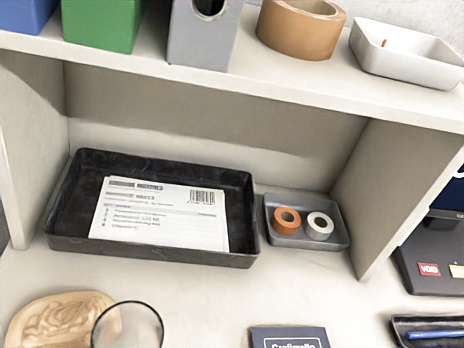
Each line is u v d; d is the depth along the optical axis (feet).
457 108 1.422
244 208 2.286
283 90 1.238
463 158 1.520
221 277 1.906
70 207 1.996
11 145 1.425
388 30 1.651
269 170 2.440
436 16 1.894
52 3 1.202
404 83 1.486
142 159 2.232
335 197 2.505
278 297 1.897
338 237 2.275
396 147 1.910
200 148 2.293
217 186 2.377
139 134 2.203
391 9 1.860
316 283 2.016
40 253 1.772
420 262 2.193
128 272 1.805
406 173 1.801
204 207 2.209
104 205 2.047
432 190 1.634
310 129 2.241
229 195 2.347
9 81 1.331
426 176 1.660
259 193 2.440
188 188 2.294
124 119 2.130
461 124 1.366
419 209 1.712
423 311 2.044
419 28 1.931
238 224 2.185
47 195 1.956
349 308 1.947
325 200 2.396
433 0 1.842
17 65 1.378
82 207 2.014
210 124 2.182
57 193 2.057
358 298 2.007
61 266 1.748
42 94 1.676
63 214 1.941
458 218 2.226
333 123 2.221
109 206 2.050
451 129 1.379
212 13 1.555
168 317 1.687
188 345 1.616
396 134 1.925
